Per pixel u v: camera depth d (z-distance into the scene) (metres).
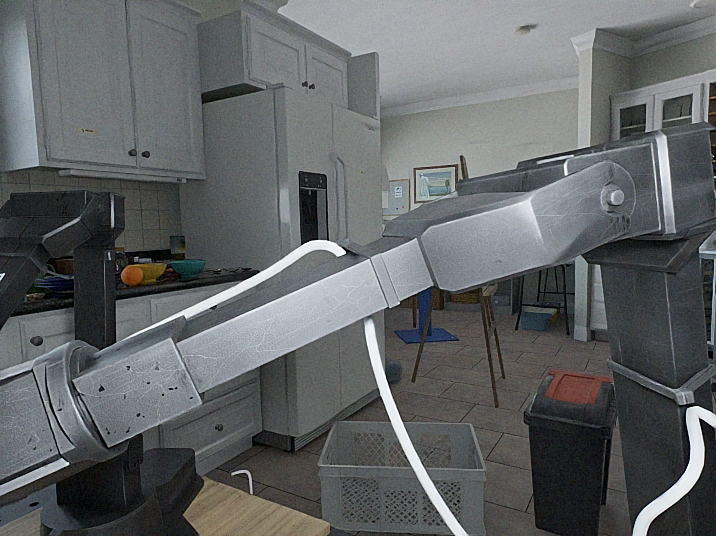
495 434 2.536
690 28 3.980
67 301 1.554
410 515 1.844
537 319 4.843
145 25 2.120
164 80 2.206
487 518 1.823
